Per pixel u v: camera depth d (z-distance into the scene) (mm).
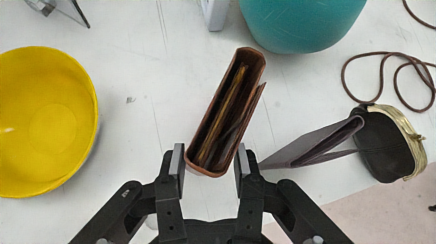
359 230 1031
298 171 300
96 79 295
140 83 301
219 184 286
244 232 107
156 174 280
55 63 246
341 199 1053
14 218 248
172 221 112
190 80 309
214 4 272
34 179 236
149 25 319
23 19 301
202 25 328
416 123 339
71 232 253
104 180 271
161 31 319
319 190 298
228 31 331
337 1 201
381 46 361
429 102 350
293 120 314
